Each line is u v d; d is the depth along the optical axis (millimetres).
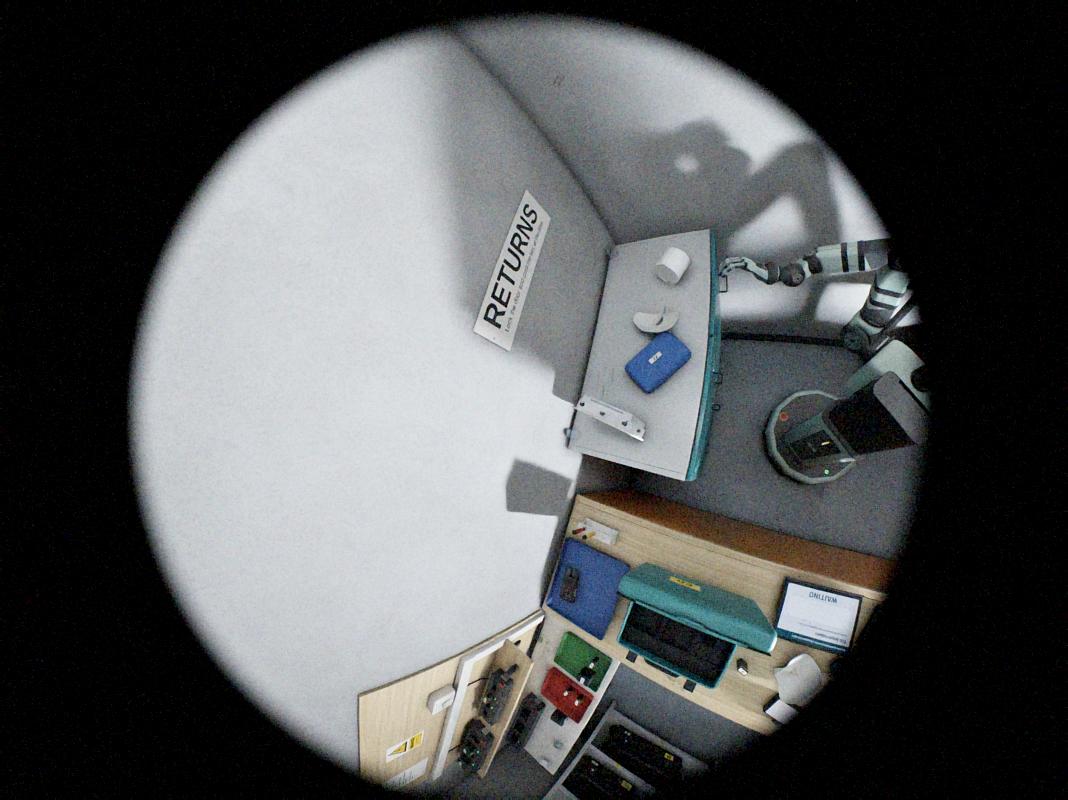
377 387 436
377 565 465
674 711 1052
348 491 413
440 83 348
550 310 778
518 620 923
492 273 589
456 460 598
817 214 490
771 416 1120
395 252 410
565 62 372
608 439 847
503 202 568
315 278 320
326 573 381
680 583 545
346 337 379
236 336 249
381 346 429
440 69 332
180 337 188
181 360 194
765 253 765
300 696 305
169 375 183
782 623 441
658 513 1044
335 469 392
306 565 353
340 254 339
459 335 553
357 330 391
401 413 480
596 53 332
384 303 417
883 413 323
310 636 345
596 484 1250
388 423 462
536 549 927
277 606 304
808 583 447
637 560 831
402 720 501
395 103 307
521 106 526
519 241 629
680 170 606
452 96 380
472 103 421
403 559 513
